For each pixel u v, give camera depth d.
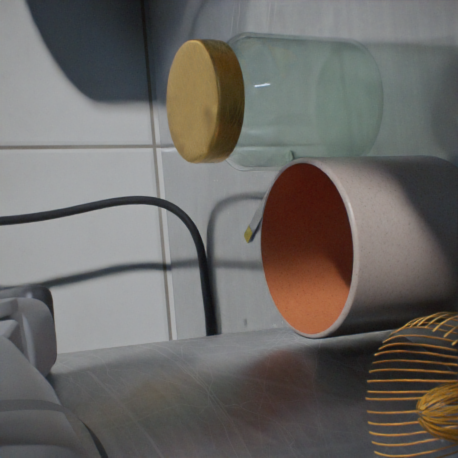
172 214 0.722
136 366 0.378
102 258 0.717
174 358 0.391
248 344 0.415
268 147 0.587
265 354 0.401
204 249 0.670
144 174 0.740
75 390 0.352
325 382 0.383
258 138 0.598
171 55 0.709
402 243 0.384
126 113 0.738
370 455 0.350
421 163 0.416
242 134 0.616
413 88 0.460
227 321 0.649
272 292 0.437
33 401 0.117
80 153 0.716
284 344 0.416
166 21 0.714
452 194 0.405
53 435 0.119
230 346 0.411
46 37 0.712
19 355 0.145
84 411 0.338
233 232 0.635
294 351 0.407
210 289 0.670
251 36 0.599
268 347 0.411
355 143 0.505
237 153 0.624
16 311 0.221
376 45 0.484
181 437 0.334
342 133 0.515
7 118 0.692
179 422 0.341
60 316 0.696
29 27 0.707
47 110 0.707
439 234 0.394
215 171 0.654
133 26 0.748
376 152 0.489
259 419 0.351
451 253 0.397
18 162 0.693
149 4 0.741
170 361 0.386
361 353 0.412
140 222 0.734
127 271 0.725
